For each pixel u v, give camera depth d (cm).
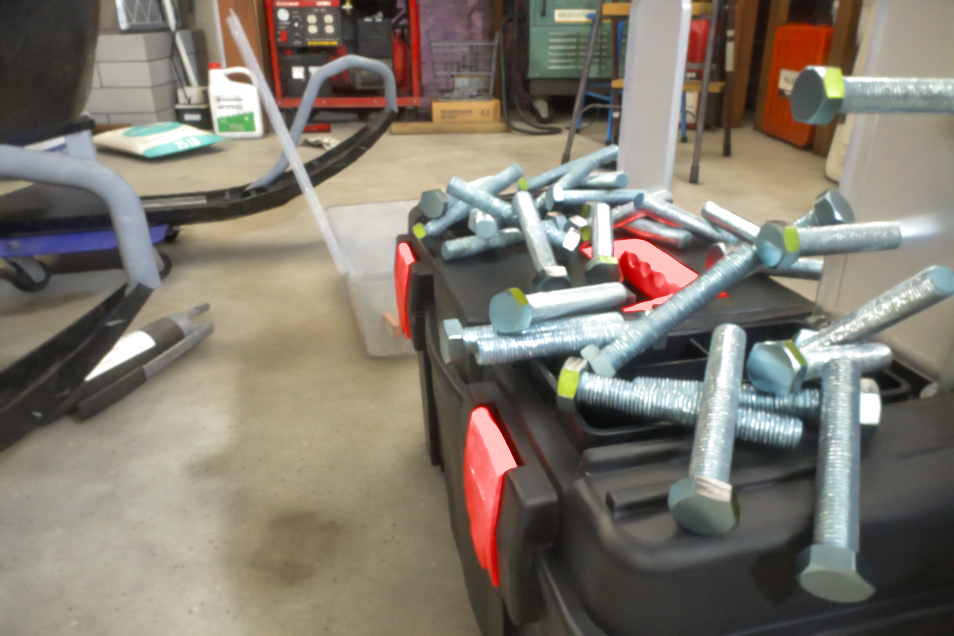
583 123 329.2
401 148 272.8
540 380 39.9
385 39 301.2
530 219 52.0
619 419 38.0
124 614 63.3
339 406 96.3
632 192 69.0
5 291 136.2
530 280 52.3
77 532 73.3
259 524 74.3
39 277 134.6
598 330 40.8
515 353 39.7
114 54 284.9
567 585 31.7
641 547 27.9
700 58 299.3
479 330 41.2
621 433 33.8
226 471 82.9
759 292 49.9
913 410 35.6
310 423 92.3
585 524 30.1
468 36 360.4
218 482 80.9
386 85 153.7
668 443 32.9
